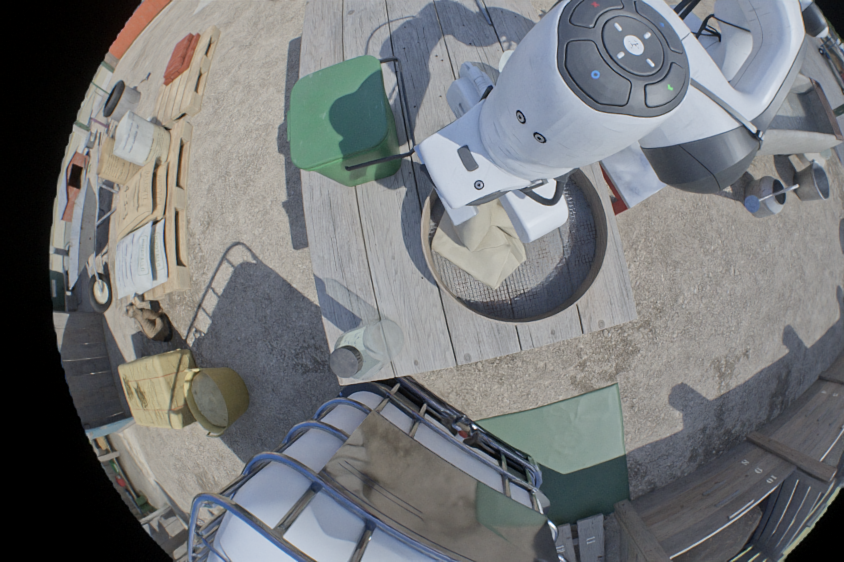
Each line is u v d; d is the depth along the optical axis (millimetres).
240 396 1372
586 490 1439
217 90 1586
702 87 154
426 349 681
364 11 738
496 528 719
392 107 715
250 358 1479
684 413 1465
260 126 1561
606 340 1493
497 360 1487
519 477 1208
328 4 743
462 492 818
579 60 113
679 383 1477
